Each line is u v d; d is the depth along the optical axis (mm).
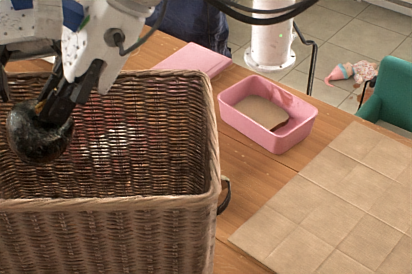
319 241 955
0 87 663
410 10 2974
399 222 984
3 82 668
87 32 556
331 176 1071
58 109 625
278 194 1038
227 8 544
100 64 575
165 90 746
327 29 2923
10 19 699
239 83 1209
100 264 637
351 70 2555
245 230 976
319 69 2652
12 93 743
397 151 1120
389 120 1516
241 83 1214
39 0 544
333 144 1138
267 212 1006
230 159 1116
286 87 1293
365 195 1033
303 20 2995
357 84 2558
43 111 631
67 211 570
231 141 1156
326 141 1152
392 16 3018
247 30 2925
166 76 732
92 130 785
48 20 528
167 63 1350
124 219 582
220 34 1623
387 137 1152
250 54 1379
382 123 1513
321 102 1250
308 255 934
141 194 863
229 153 1129
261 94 1243
